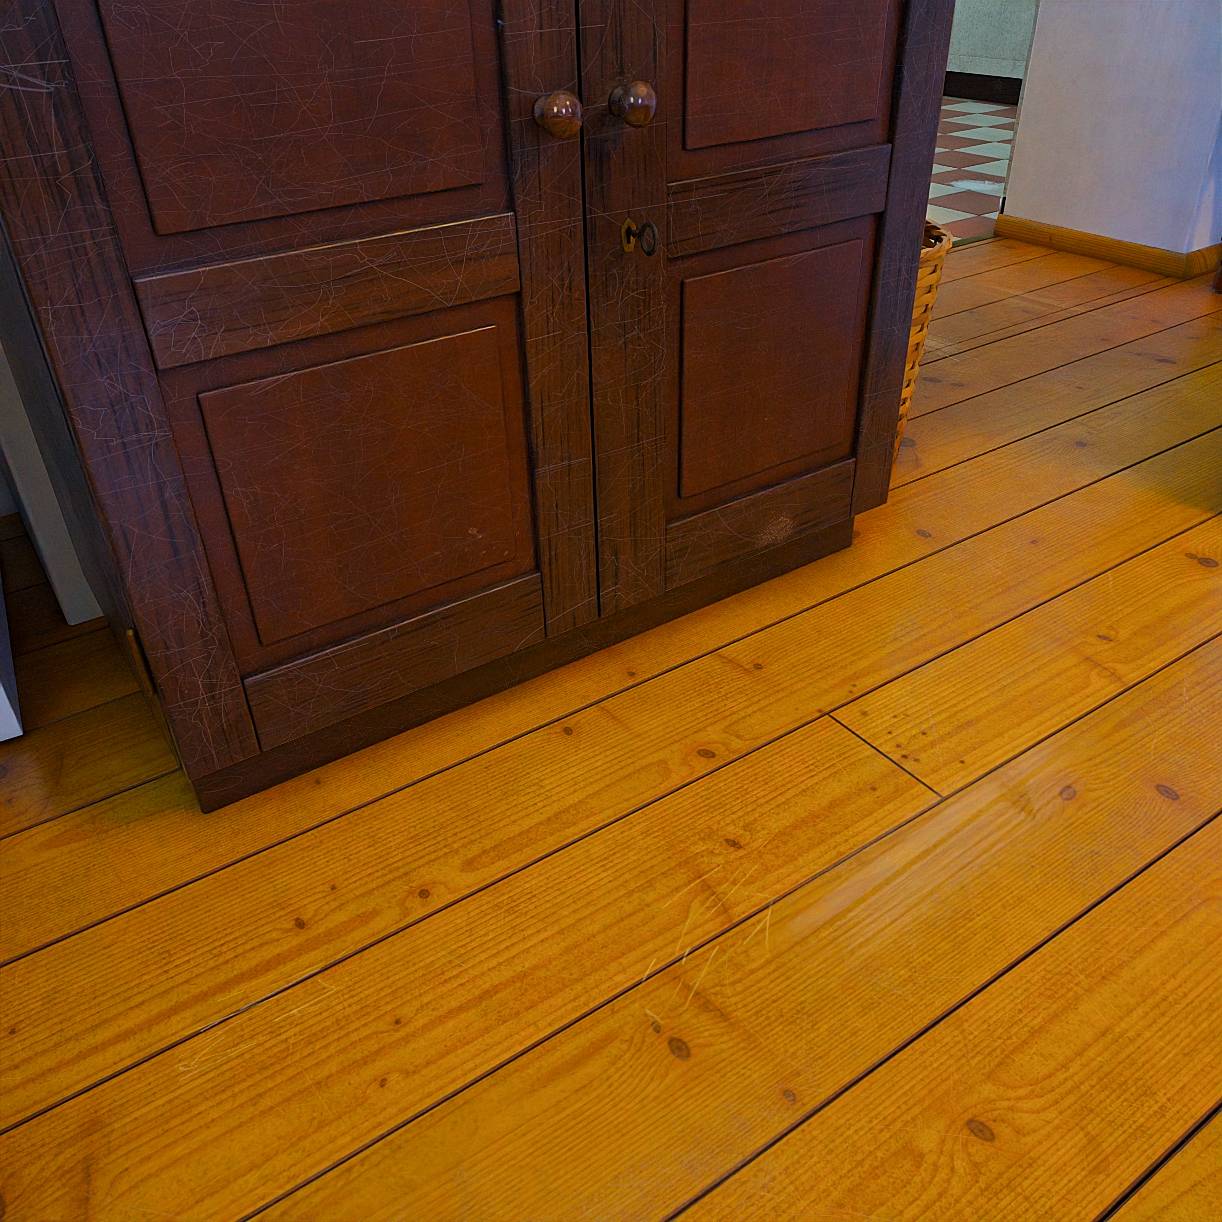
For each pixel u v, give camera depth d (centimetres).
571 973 77.0
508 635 96.8
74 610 117.1
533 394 86.4
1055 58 220.4
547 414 88.1
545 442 89.2
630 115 76.4
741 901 82.0
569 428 90.0
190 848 88.6
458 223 76.1
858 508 117.9
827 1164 64.7
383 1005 75.2
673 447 98.9
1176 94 203.0
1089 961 76.6
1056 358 177.6
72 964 79.0
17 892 85.1
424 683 93.8
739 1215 62.4
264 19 63.5
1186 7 196.5
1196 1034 71.4
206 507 75.8
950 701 102.0
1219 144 201.5
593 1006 74.6
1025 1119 66.8
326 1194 64.1
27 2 56.6
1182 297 202.7
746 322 96.3
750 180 89.0
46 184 60.8
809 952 77.9
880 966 76.7
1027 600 116.4
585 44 75.3
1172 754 94.8
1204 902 80.8
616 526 98.3
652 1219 62.3
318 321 73.5
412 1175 64.9
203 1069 71.3
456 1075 70.5
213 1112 68.8
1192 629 110.9
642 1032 72.7
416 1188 64.2
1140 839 86.4
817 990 75.1
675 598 113.4
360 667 89.0
